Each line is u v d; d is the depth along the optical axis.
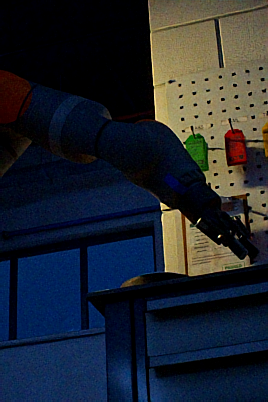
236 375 1.588
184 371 1.618
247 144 2.514
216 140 2.548
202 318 1.653
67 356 6.988
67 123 1.973
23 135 2.047
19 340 7.165
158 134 1.876
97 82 7.164
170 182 1.854
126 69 7.048
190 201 1.843
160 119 2.660
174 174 1.856
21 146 2.156
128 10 6.482
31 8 6.438
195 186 1.852
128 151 1.857
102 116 1.931
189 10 2.810
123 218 7.388
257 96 2.574
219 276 1.659
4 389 7.013
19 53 6.127
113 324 1.704
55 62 6.916
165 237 2.485
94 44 6.141
